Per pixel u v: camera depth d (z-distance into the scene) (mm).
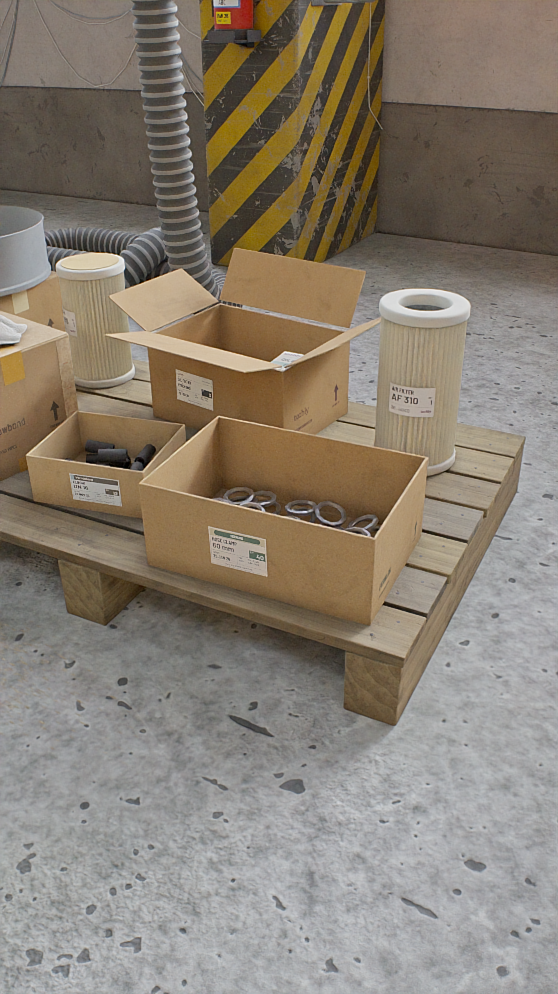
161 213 2528
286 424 1762
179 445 1691
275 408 1746
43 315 2249
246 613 1370
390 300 1628
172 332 1936
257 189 3239
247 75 3049
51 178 4677
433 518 1586
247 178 3238
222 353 1728
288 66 2962
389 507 1529
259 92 3057
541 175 3457
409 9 3406
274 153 3139
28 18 4280
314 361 1782
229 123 3170
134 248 3001
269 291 1976
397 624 1328
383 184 3797
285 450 1567
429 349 1587
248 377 1752
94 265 1989
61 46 4264
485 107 3441
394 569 1394
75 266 1985
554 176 3435
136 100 4201
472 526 1561
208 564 1409
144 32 2233
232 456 1625
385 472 1498
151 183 4381
